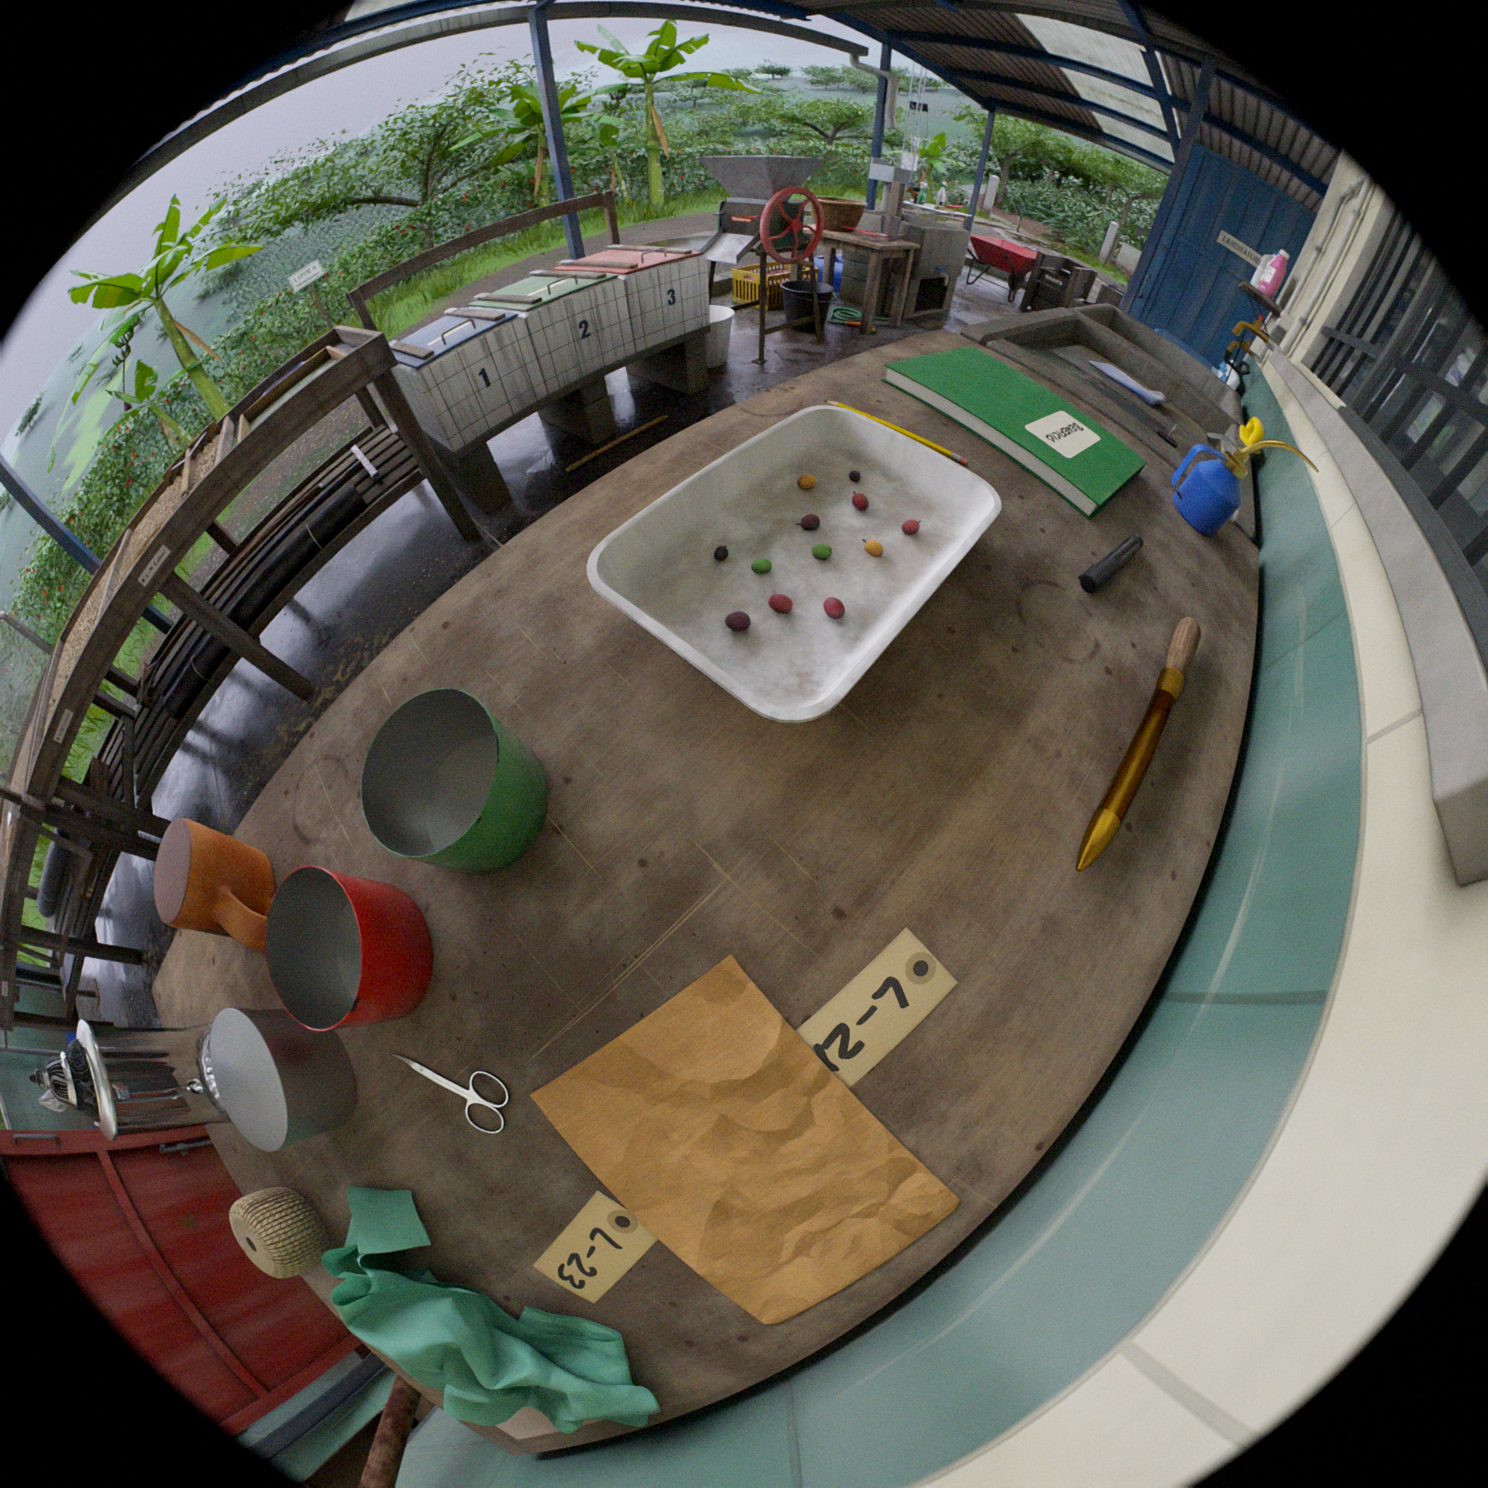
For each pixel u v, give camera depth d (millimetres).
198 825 201
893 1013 243
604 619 334
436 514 1582
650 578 341
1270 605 360
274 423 641
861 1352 146
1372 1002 71
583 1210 198
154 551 522
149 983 851
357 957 247
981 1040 236
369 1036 230
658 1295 175
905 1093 227
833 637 322
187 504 549
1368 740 145
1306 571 288
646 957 257
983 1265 167
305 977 206
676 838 280
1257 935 186
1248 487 476
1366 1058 57
